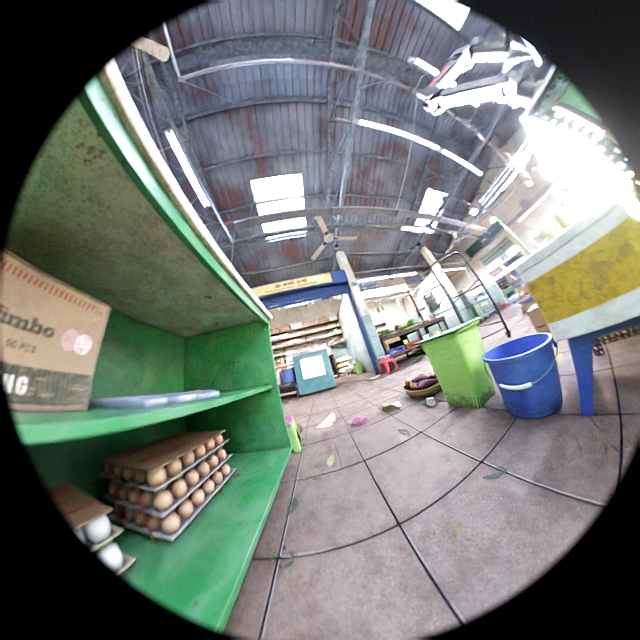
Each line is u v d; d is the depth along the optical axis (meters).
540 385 0.180
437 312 4.257
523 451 0.129
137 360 0.319
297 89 1.340
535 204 1.669
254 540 0.095
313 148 2.323
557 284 0.126
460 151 2.420
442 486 0.188
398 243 5.461
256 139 1.823
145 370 0.345
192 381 0.555
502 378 0.295
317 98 1.422
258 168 2.351
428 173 3.136
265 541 0.123
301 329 5.191
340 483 0.320
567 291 0.107
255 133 1.714
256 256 4.294
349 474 0.356
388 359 2.251
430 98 0.164
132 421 0.068
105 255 0.126
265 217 1.581
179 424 0.417
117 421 0.052
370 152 2.587
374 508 0.199
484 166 2.648
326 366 2.607
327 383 2.479
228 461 0.379
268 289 2.898
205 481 0.199
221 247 2.487
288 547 0.114
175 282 0.311
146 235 0.165
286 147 2.154
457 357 0.502
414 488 0.220
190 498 0.135
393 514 0.168
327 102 1.440
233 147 1.785
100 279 0.149
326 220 4.034
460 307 3.299
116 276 0.179
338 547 0.113
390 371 2.366
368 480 0.306
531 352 0.210
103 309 0.110
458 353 0.495
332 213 1.796
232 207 2.866
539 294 0.171
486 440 0.241
